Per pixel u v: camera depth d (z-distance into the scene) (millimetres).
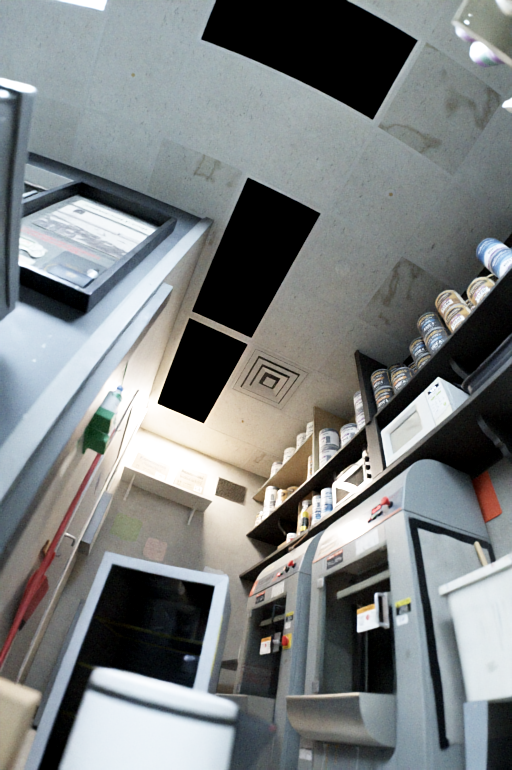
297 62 1653
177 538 3208
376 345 2779
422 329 2064
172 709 394
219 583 1148
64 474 1200
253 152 2034
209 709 414
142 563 1200
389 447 1936
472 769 550
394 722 787
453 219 2052
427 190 1978
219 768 372
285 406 3362
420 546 1170
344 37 1517
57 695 826
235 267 2569
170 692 411
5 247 791
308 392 3212
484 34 662
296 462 3329
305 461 3299
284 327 2826
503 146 1687
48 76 1826
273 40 1591
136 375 2043
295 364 3033
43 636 2176
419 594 1024
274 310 2745
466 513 1413
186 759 350
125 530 3058
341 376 3036
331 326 2746
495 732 716
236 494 3810
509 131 1621
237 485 3897
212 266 2593
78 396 975
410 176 1949
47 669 2025
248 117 1902
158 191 2286
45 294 1197
